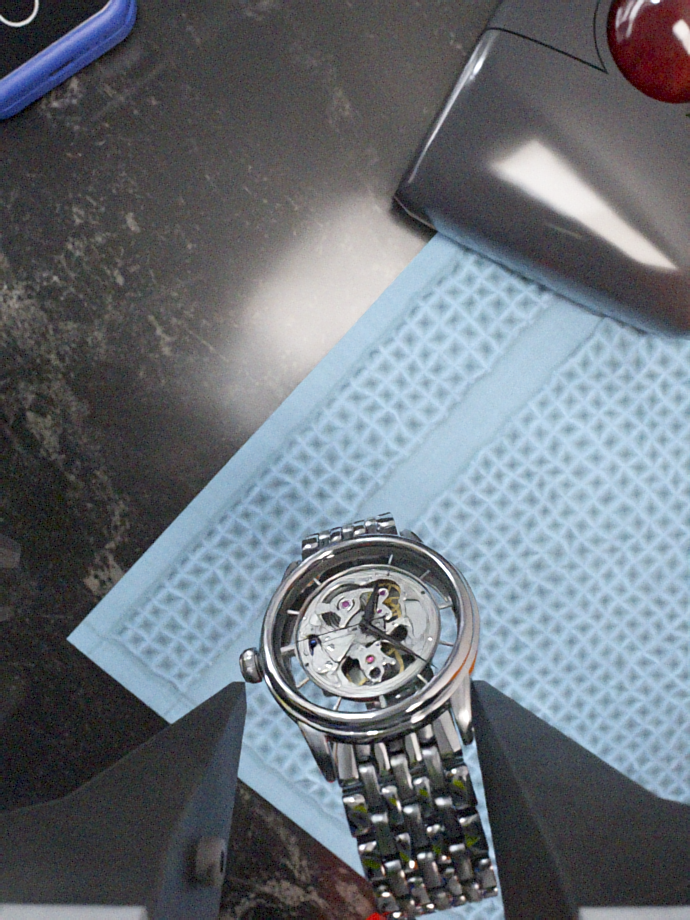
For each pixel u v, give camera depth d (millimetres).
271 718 262
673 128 204
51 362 245
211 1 230
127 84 233
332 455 249
